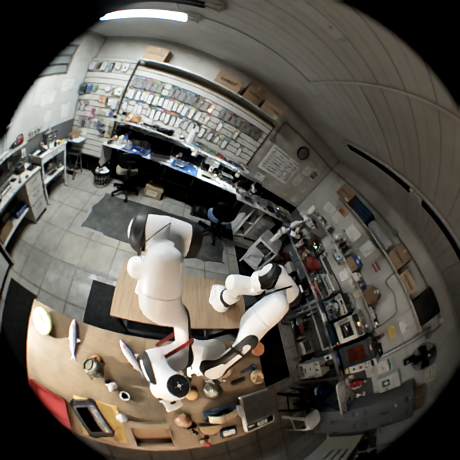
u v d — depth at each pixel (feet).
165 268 0.937
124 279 2.499
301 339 6.839
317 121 5.589
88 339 1.336
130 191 7.626
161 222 1.157
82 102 2.830
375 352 3.420
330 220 8.992
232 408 1.771
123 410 0.826
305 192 10.959
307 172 9.612
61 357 0.696
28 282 1.483
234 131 7.070
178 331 1.205
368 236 6.494
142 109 4.992
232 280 2.625
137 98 4.395
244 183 9.410
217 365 1.285
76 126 3.668
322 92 2.828
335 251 7.460
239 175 9.131
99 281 4.031
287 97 5.166
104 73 2.283
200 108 5.806
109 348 1.514
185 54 3.312
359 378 3.900
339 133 4.836
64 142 2.939
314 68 1.891
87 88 2.316
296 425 3.244
